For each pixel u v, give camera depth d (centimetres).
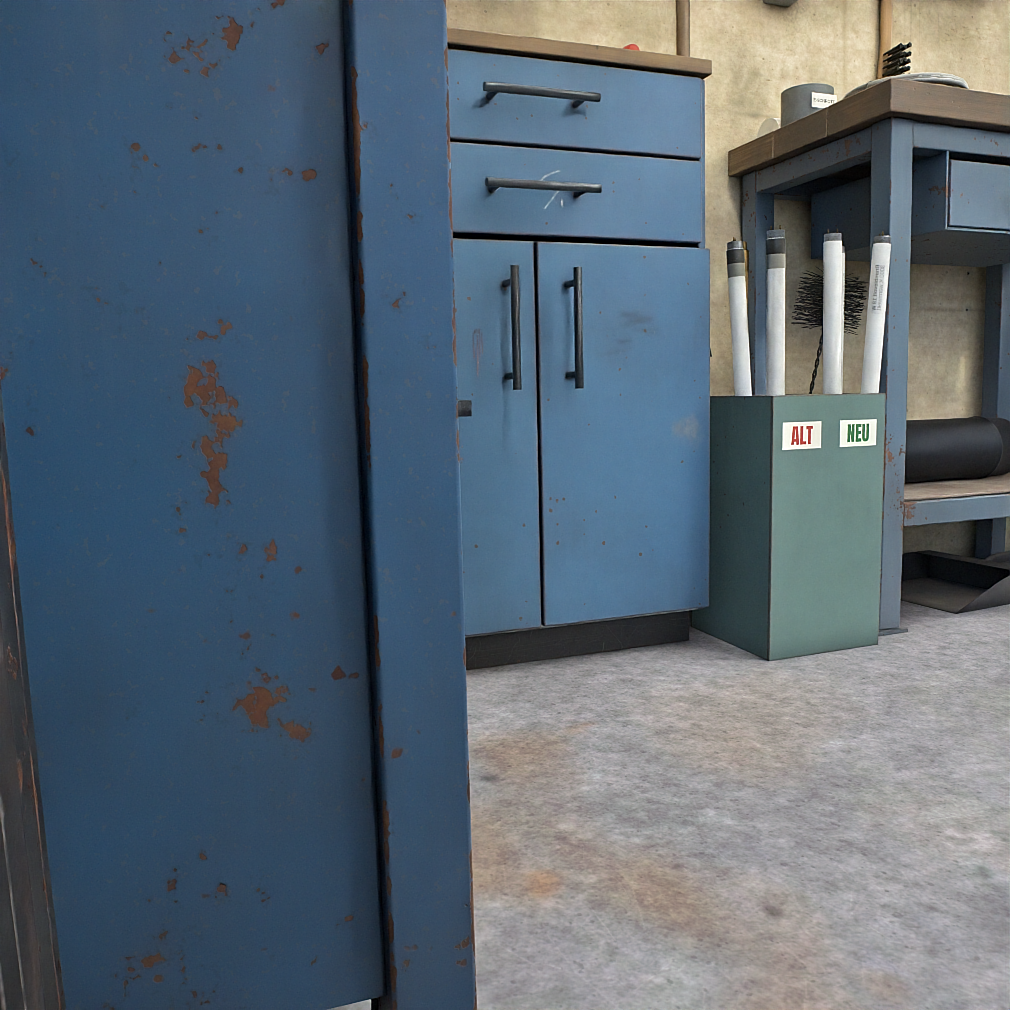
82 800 34.5
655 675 128.4
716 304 177.1
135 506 34.0
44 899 29.8
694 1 168.2
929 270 194.7
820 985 60.2
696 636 148.1
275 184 34.4
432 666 37.6
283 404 35.5
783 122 159.9
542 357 126.4
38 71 31.2
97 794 34.7
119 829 35.1
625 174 127.7
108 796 34.8
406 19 34.3
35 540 32.9
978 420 171.2
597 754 100.8
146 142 32.7
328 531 36.7
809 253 183.3
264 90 33.9
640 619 142.0
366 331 35.1
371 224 34.7
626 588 135.2
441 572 37.3
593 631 139.3
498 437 125.5
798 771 94.7
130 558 34.1
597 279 128.0
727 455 140.3
